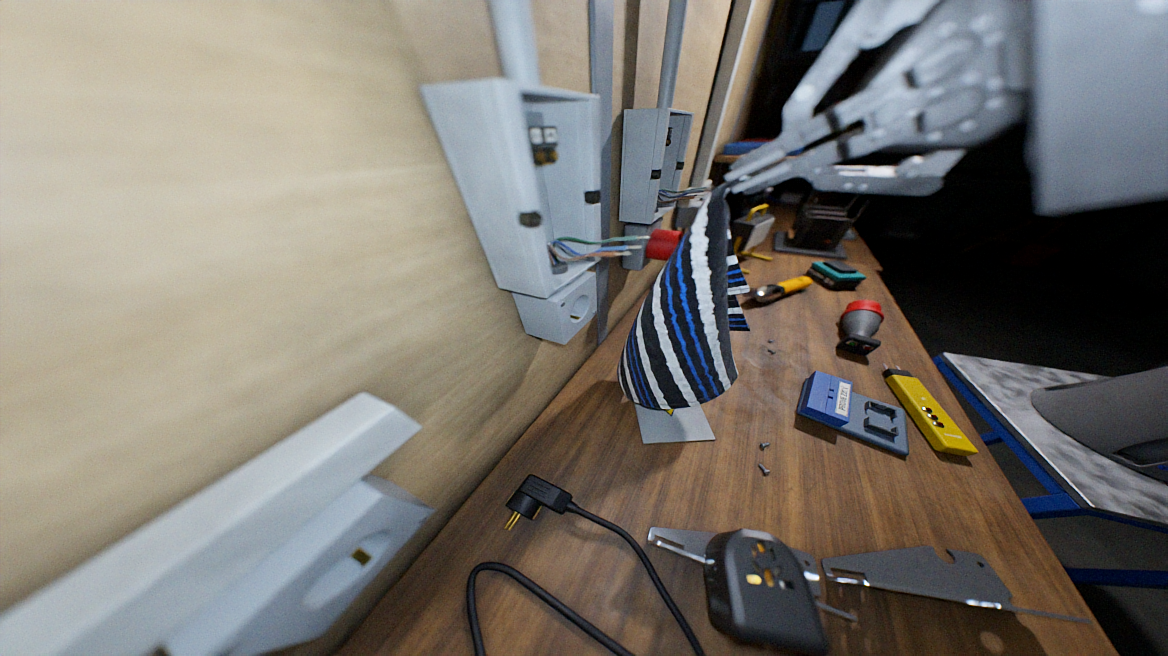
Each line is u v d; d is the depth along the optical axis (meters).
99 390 0.095
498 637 0.241
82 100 0.076
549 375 0.420
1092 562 0.854
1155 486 0.417
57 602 0.095
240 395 0.127
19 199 0.074
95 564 0.103
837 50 0.135
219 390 0.120
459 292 0.214
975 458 0.367
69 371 0.089
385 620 0.250
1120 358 1.599
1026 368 0.622
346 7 0.111
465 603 0.259
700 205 0.731
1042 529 0.925
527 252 0.195
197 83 0.090
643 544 0.294
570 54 0.222
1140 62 0.073
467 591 0.262
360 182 0.136
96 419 0.097
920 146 0.148
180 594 0.108
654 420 0.417
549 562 0.283
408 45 0.132
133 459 0.107
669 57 0.307
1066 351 1.653
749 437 0.395
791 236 1.124
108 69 0.078
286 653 0.199
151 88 0.084
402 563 0.278
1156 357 1.604
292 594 0.128
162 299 0.099
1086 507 0.401
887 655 0.231
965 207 2.907
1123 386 0.461
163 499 0.118
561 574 0.275
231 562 0.119
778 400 0.449
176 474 0.119
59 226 0.080
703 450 0.380
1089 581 0.588
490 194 0.170
